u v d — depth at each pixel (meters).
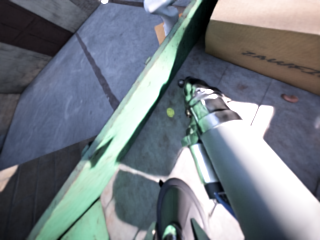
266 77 0.320
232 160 0.171
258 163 0.156
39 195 0.486
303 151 0.232
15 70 2.736
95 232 0.306
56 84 2.168
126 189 0.353
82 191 0.256
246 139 0.182
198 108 0.270
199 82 0.332
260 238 0.122
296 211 0.119
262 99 0.301
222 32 0.267
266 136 0.266
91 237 0.295
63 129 1.385
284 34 0.178
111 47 1.816
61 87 1.995
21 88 2.980
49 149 1.329
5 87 2.730
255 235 0.126
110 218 0.336
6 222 0.392
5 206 0.416
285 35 0.178
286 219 0.118
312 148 0.229
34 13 2.565
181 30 0.297
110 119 0.240
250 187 0.144
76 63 2.194
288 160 0.236
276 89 0.296
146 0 0.482
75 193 0.234
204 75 0.408
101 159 0.260
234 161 0.168
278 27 0.177
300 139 0.241
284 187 0.134
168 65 0.340
